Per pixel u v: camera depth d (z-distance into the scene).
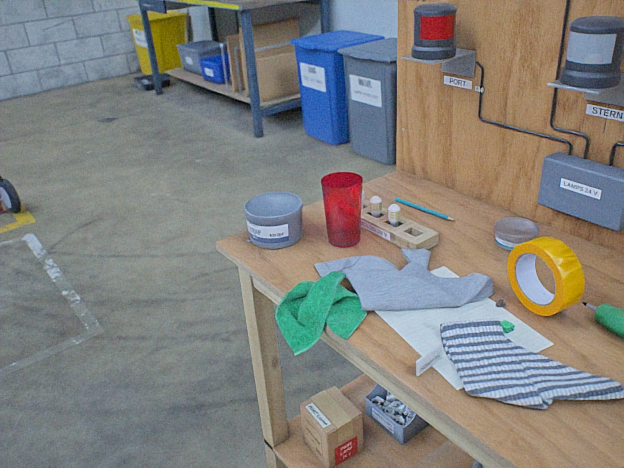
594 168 0.932
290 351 2.008
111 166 3.706
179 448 1.663
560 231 1.055
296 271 0.989
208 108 4.752
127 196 3.270
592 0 0.875
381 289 0.876
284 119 4.363
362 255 1.022
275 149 3.800
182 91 5.300
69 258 2.682
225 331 2.129
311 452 1.309
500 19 1.011
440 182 1.264
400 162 1.346
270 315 1.169
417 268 0.935
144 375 1.945
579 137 0.967
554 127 0.992
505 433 0.658
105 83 5.770
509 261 0.869
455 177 1.223
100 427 1.752
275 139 3.974
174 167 3.623
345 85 3.627
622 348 0.771
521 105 1.036
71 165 3.767
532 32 0.971
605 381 0.699
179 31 5.741
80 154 3.945
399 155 1.340
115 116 4.711
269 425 1.295
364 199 1.136
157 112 4.739
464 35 1.082
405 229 1.048
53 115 4.850
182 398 1.839
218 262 2.568
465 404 0.700
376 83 3.238
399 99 1.278
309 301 0.874
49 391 1.904
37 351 2.092
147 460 1.632
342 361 1.946
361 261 0.984
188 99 5.040
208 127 4.303
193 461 1.619
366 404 1.378
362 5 3.798
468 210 1.150
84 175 3.596
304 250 1.050
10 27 5.252
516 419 0.675
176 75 5.017
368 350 0.798
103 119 4.656
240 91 4.281
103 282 2.479
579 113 0.953
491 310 0.859
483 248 1.018
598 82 0.806
